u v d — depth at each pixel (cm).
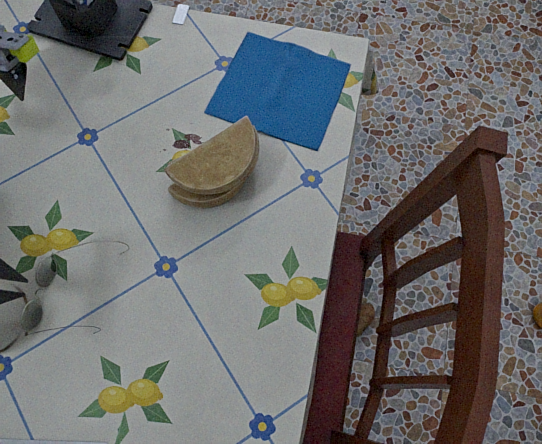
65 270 70.7
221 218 73.4
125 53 83.3
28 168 76.3
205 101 80.3
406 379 64.9
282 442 62.9
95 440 63.1
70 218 73.4
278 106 79.6
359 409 134.7
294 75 81.4
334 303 97.7
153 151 77.2
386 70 172.6
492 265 52.8
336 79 81.5
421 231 152.2
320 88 81.0
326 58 82.9
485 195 55.6
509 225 152.8
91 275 70.5
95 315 68.5
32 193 74.8
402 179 158.2
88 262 71.1
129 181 75.5
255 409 64.3
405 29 178.6
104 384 65.4
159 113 79.6
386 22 179.7
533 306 144.2
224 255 71.4
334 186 75.1
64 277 70.4
